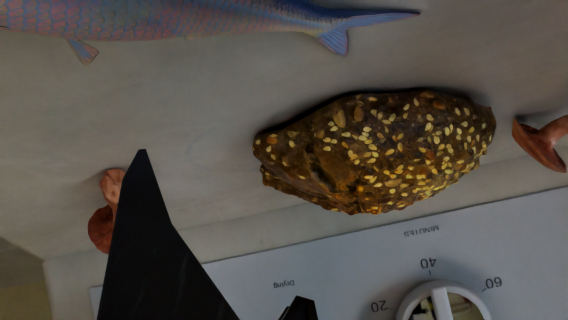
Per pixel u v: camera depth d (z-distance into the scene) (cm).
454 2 33.5
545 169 53.6
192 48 33.2
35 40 30.7
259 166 46.8
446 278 53.6
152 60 33.6
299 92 38.8
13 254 68.2
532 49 38.9
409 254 53.9
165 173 45.2
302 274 54.4
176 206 50.6
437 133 40.0
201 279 12.6
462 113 40.7
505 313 53.2
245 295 54.7
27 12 22.8
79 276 55.9
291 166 41.2
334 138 39.1
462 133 40.8
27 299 77.7
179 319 11.7
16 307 77.6
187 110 38.4
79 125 37.9
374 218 54.4
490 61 39.3
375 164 39.7
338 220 54.6
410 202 43.1
